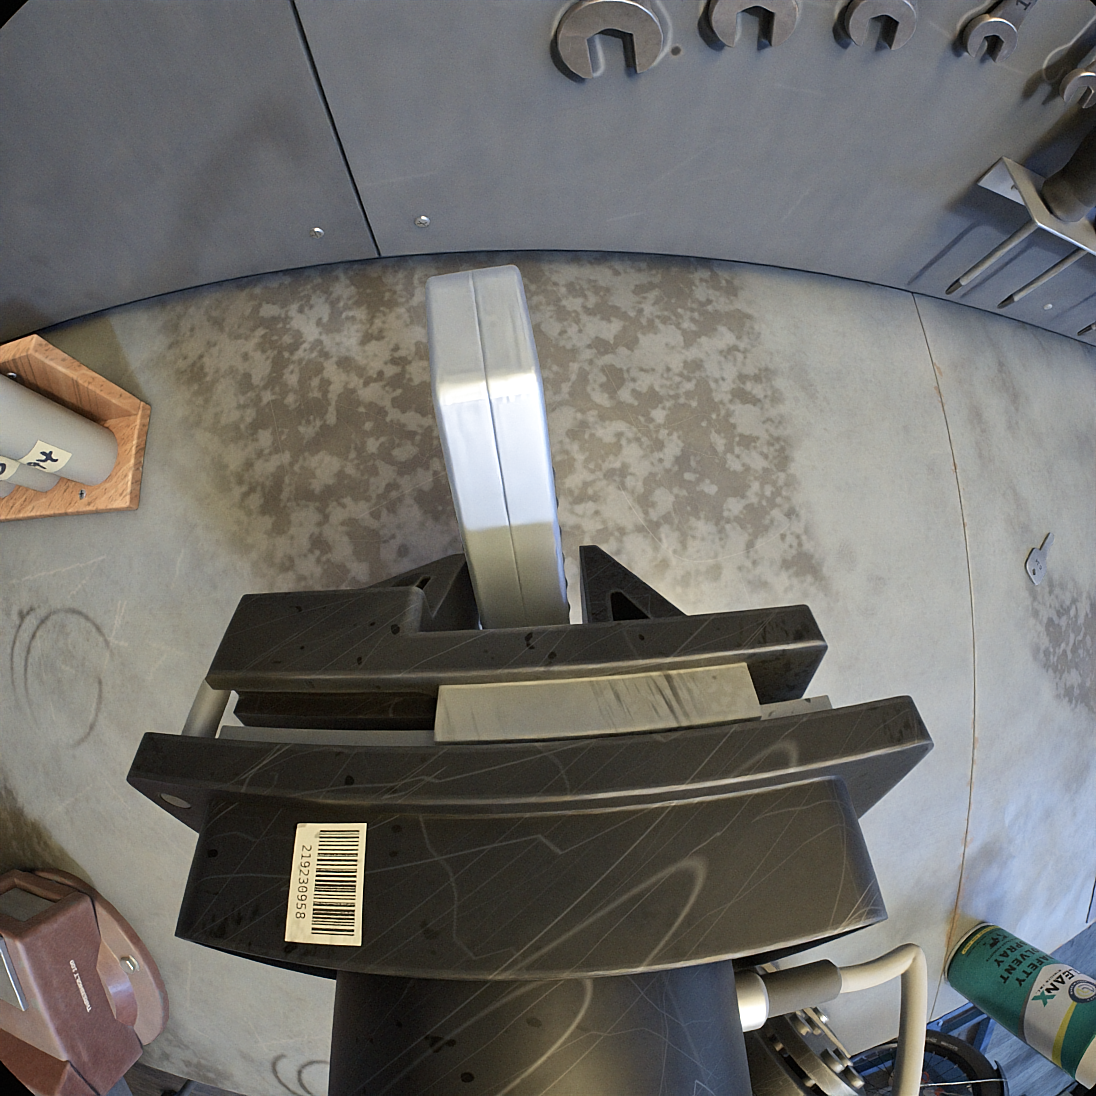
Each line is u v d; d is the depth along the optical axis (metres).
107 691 0.249
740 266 0.316
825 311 0.316
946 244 0.246
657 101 0.176
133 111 0.132
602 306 0.303
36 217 0.163
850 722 0.054
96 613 0.255
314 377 0.285
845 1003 0.253
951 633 0.293
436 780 0.052
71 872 0.227
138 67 0.113
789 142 0.192
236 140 0.168
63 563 0.257
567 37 0.139
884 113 0.162
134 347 0.279
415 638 0.068
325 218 0.235
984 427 0.317
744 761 0.052
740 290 0.313
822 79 0.152
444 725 0.060
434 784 0.052
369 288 0.295
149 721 0.250
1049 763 0.286
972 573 0.300
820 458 0.300
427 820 0.052
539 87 0.168
